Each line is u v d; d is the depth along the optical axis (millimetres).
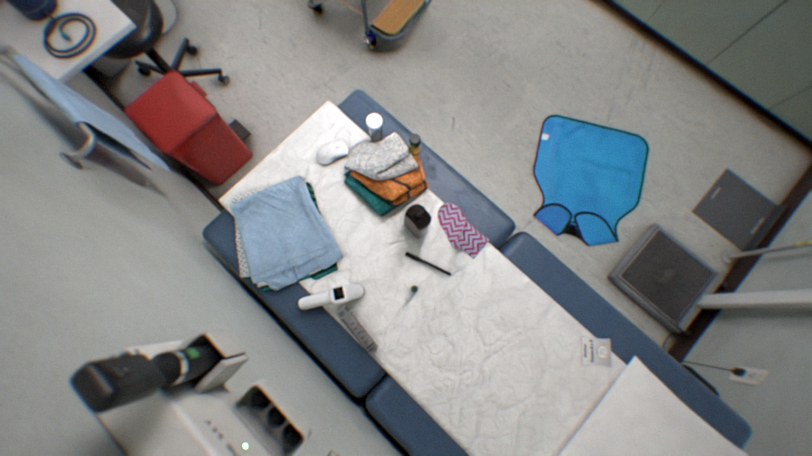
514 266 1001
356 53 2100
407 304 981
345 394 985
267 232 1002
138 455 321
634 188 1903
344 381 945
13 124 705
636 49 2093
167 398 333
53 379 328
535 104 2022
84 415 323
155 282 638
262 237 998
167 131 1499
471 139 1979
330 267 996
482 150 1965
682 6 1825
